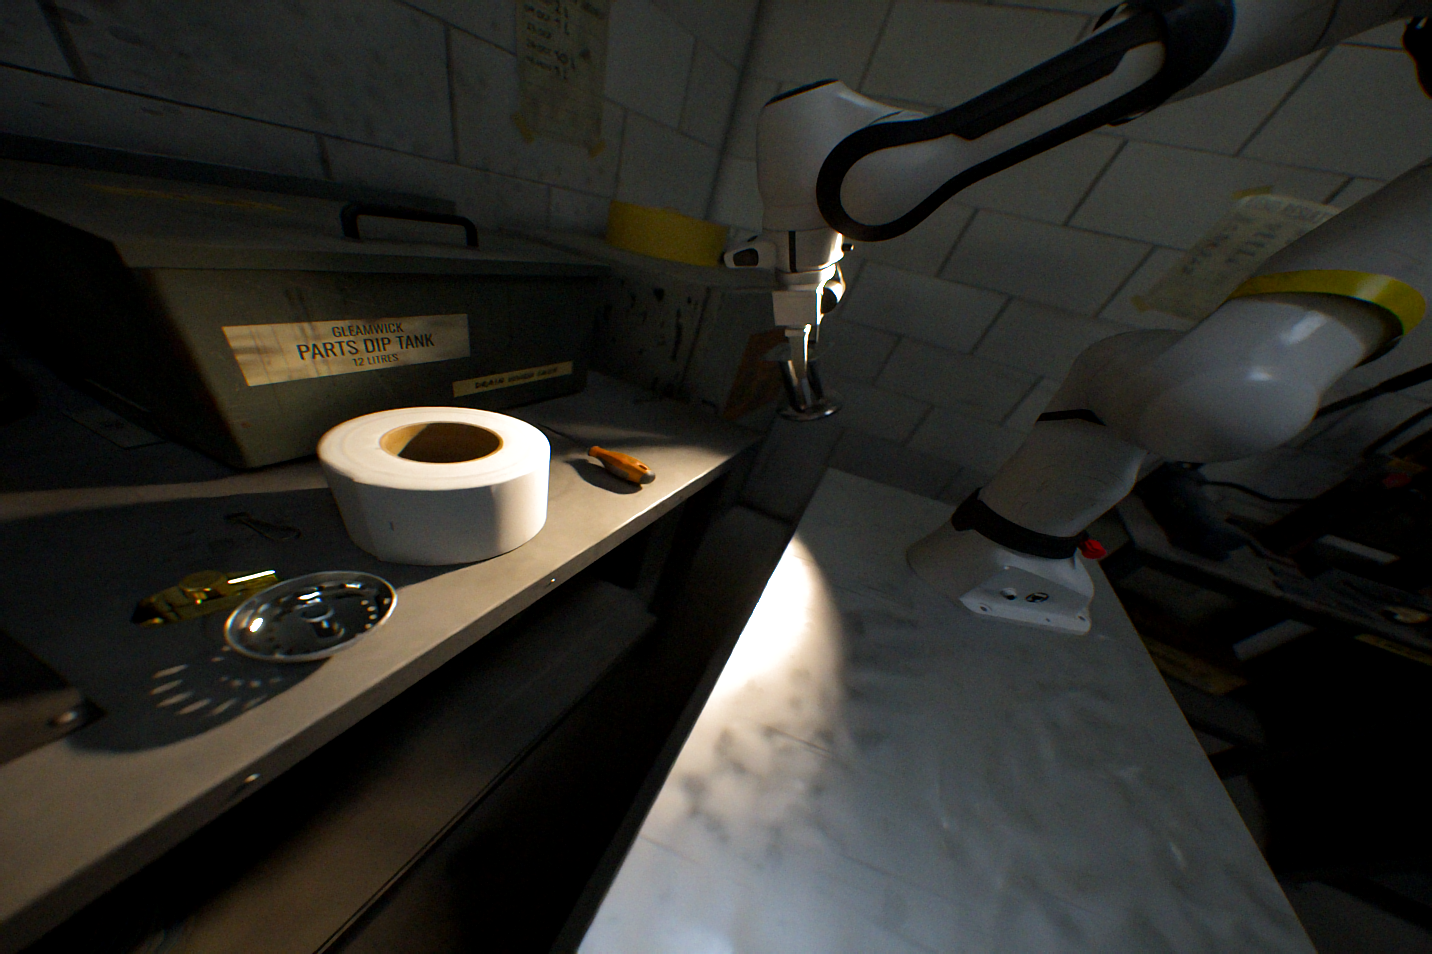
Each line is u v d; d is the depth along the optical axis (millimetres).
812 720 377
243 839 634
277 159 608
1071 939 285
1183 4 280
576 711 1091
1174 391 331
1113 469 453
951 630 507
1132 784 389
